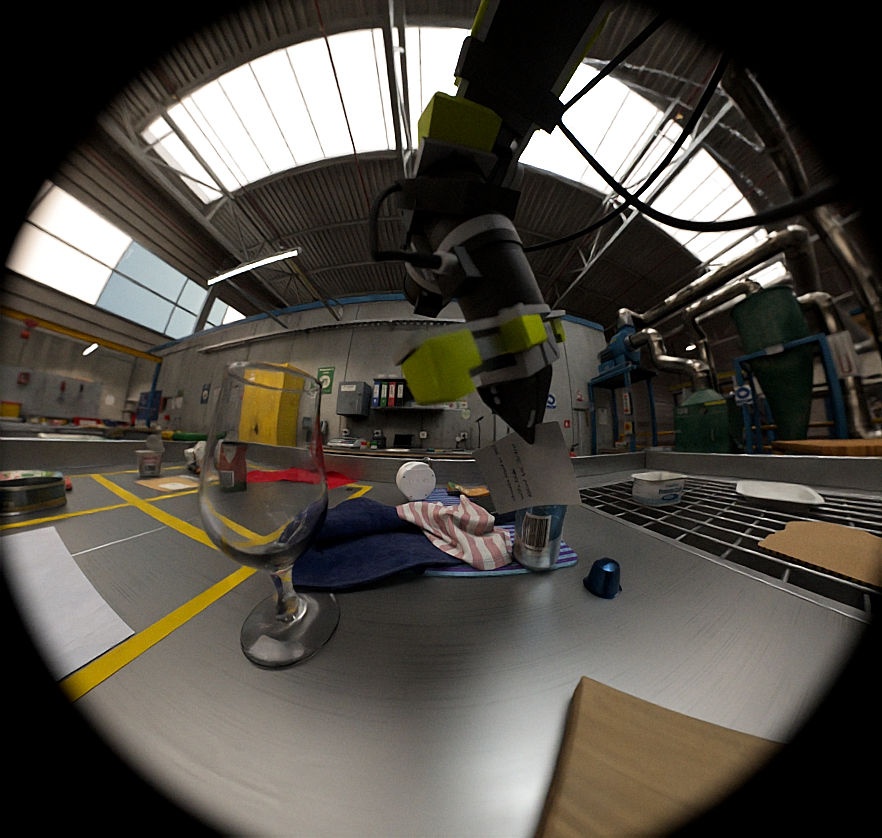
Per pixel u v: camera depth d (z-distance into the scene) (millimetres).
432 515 240
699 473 362
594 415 2409
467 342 63
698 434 923
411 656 67
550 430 125
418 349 60
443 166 54
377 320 2282
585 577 122
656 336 1422
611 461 589
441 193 58
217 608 55
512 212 69
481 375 121
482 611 104
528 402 112
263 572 104
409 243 106
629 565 119
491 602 113
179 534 95
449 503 369
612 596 91
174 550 75
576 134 1633
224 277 1030
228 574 85
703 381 926
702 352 1023
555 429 121
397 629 85
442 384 59
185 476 244
